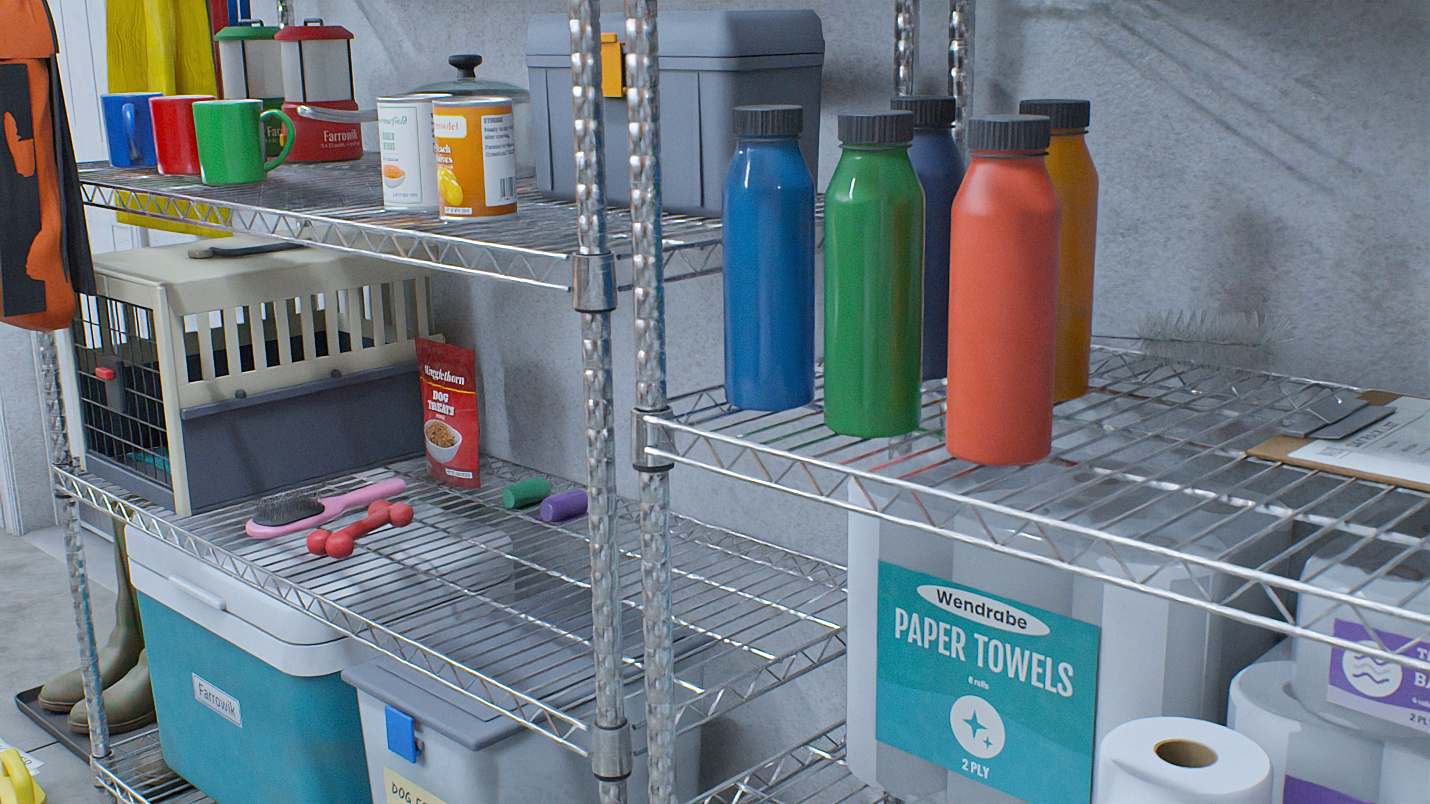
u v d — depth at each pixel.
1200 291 1.334
